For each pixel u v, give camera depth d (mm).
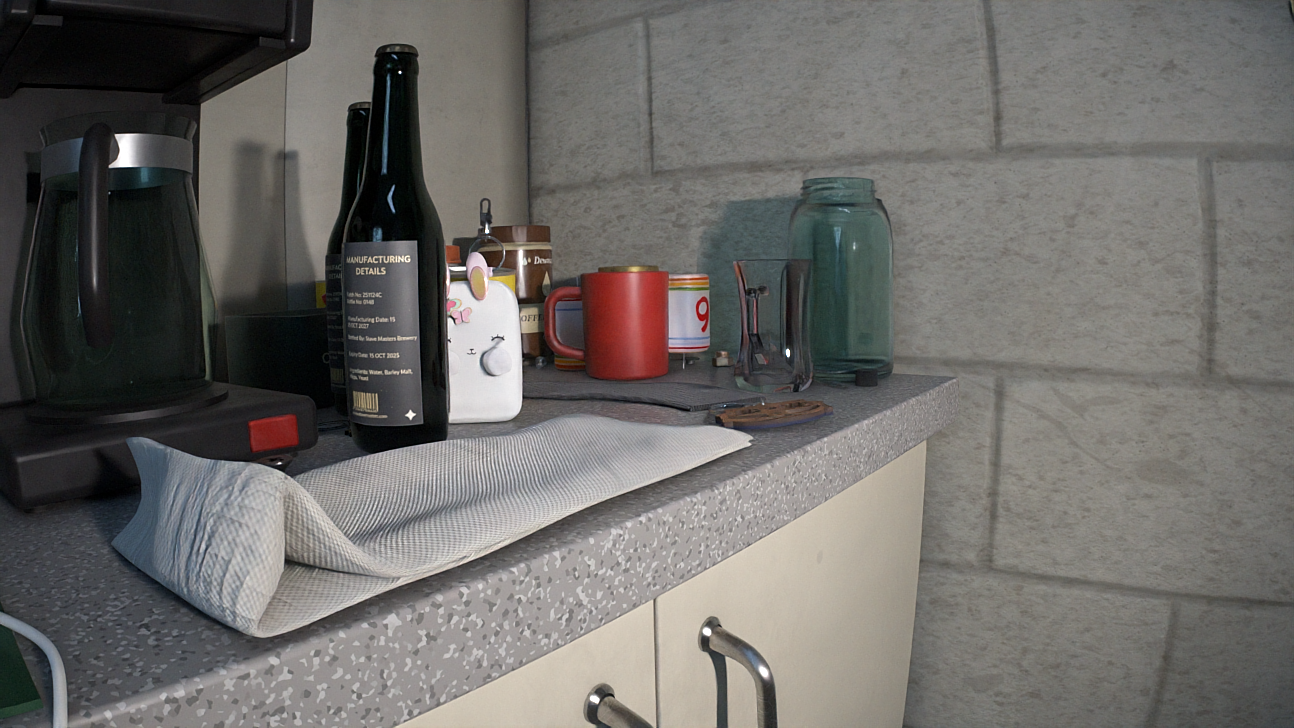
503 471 369
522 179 1042
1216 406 574
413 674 232
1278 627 538
